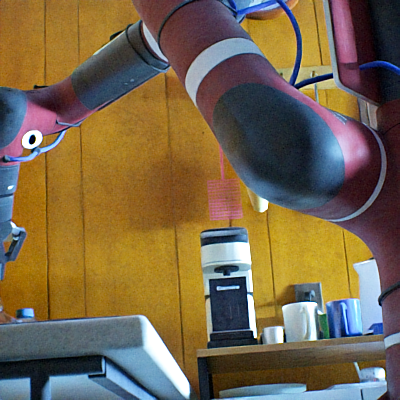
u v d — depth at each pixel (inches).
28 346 41.83
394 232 42.27
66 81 60.74
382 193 43.17
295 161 38.62
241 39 42.50
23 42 101.14
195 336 90.06
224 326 81.03
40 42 101.09
